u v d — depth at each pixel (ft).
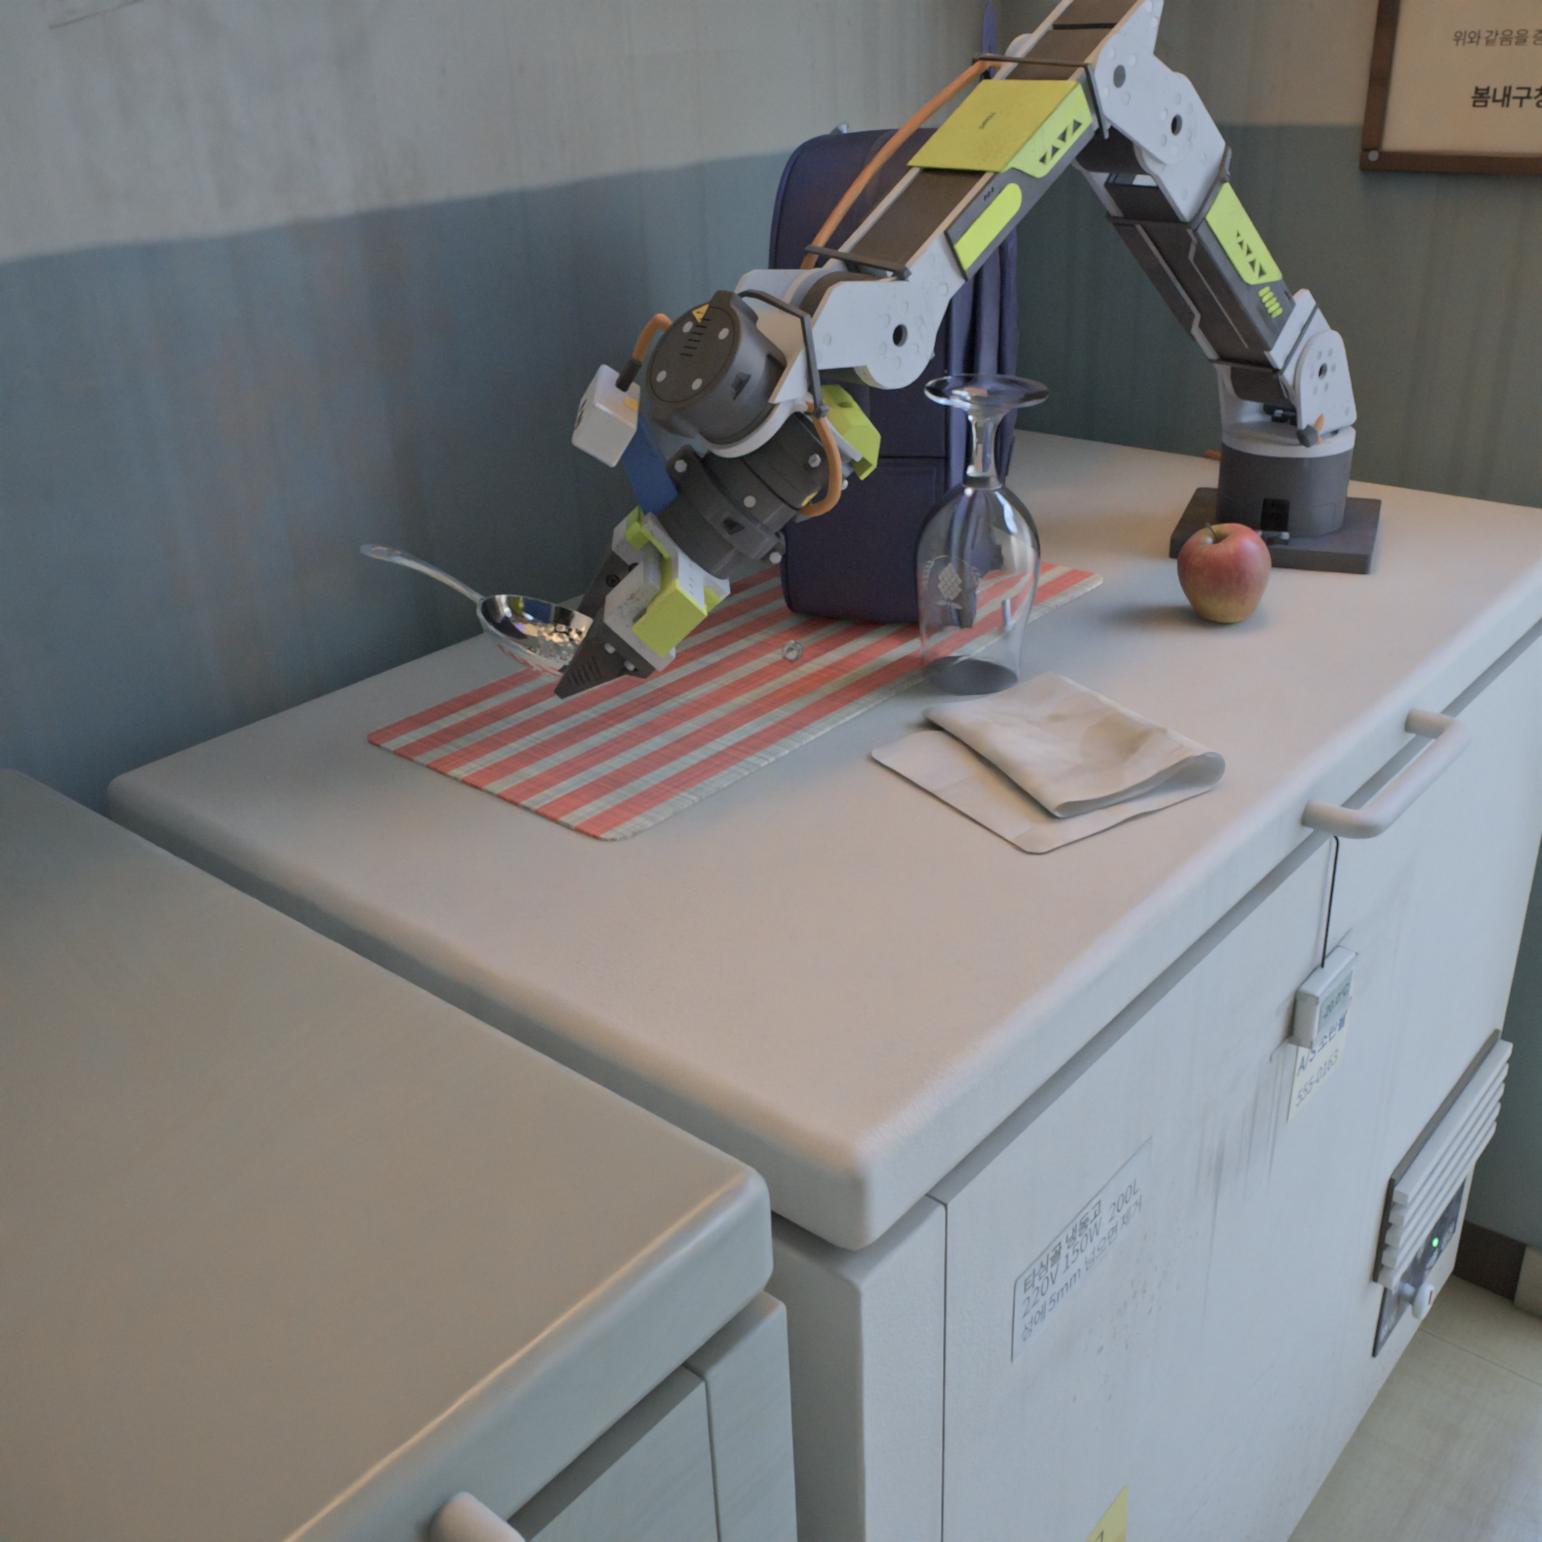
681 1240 1.662
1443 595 3.534
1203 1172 2.890
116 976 2.150
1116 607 3.544
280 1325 1.564
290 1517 1.363
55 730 3.075
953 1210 2.115
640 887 2.501
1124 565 3.798
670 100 3.873
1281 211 4.484
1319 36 4.248
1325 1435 4.292
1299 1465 4.142
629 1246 1.645
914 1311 2.104
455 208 3.472
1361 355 4.485
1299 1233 3.526
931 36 4.583
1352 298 4.444
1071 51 2.879
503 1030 2.300
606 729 3.035
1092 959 2.287
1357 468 4.612
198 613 3.248
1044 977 2.232
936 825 2.650
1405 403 4.454
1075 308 5.014
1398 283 4.348
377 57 3.230
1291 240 4.495
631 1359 1.618
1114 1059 2.414
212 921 2.272
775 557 2.798
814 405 2.595
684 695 3.170
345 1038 1.999
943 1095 2.025
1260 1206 3.232
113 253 2.919
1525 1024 4.907
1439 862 3.620
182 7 2.898
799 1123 1.966
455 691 3.251
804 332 2.536
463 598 3.781
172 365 3.064
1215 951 2.633
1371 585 3.609
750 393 2.522
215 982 2.127
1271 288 3.397
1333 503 3.772
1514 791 4.015
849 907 2.422
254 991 2.104
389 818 2.749
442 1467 1.435
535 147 3.596
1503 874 4.169
